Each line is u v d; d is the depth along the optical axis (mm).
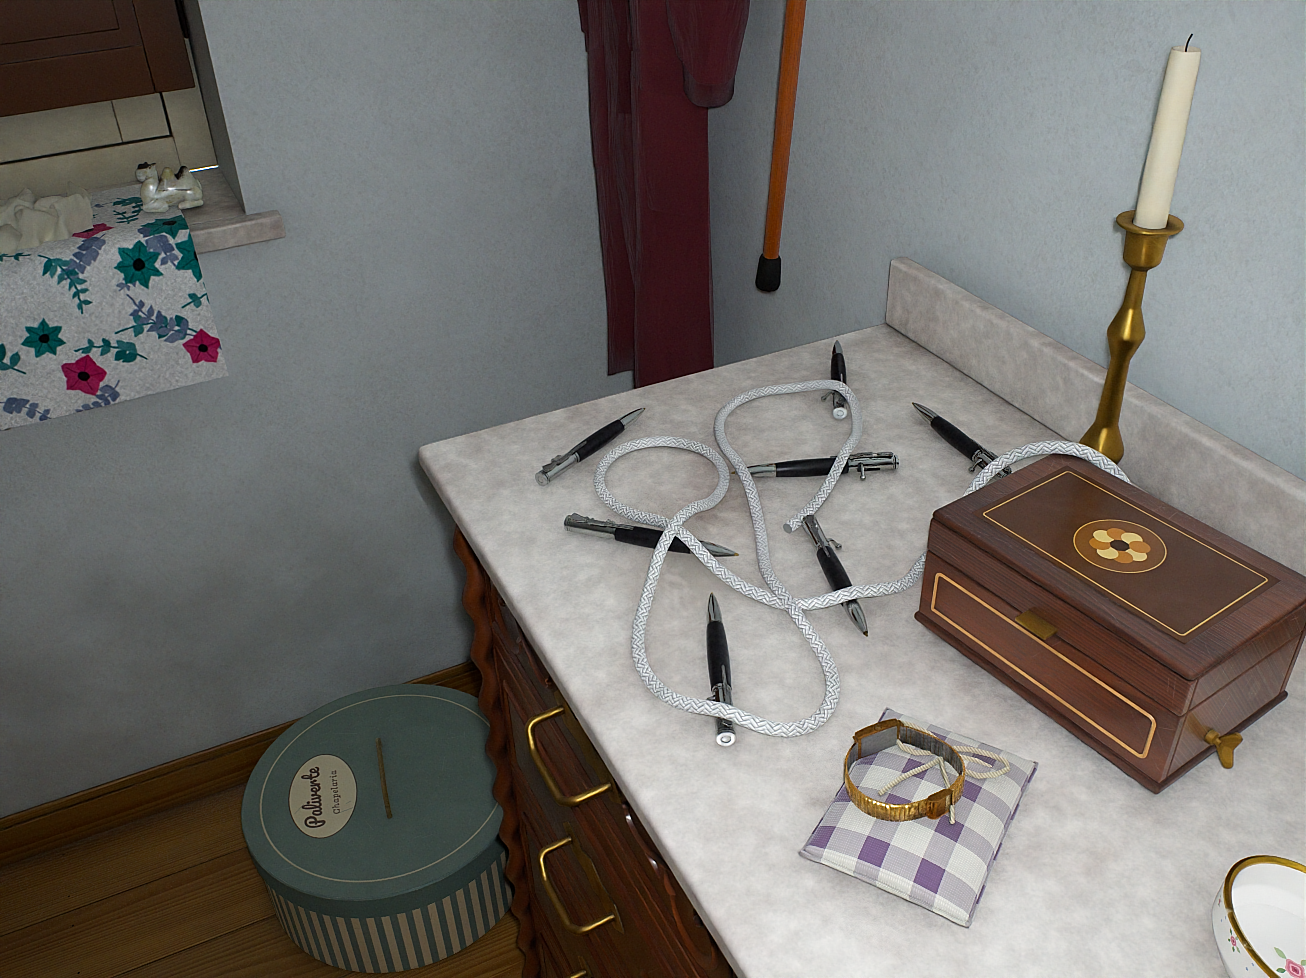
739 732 690
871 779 622
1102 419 817
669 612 785
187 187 1445
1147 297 884
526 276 1665
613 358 1609
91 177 1541
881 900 589
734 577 797
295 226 1479
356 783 1642
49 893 1703
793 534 855
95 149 1527
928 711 700
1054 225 952
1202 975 548
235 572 1689
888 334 1124
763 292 1431
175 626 1688
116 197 1504
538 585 813
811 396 1026
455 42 1455
